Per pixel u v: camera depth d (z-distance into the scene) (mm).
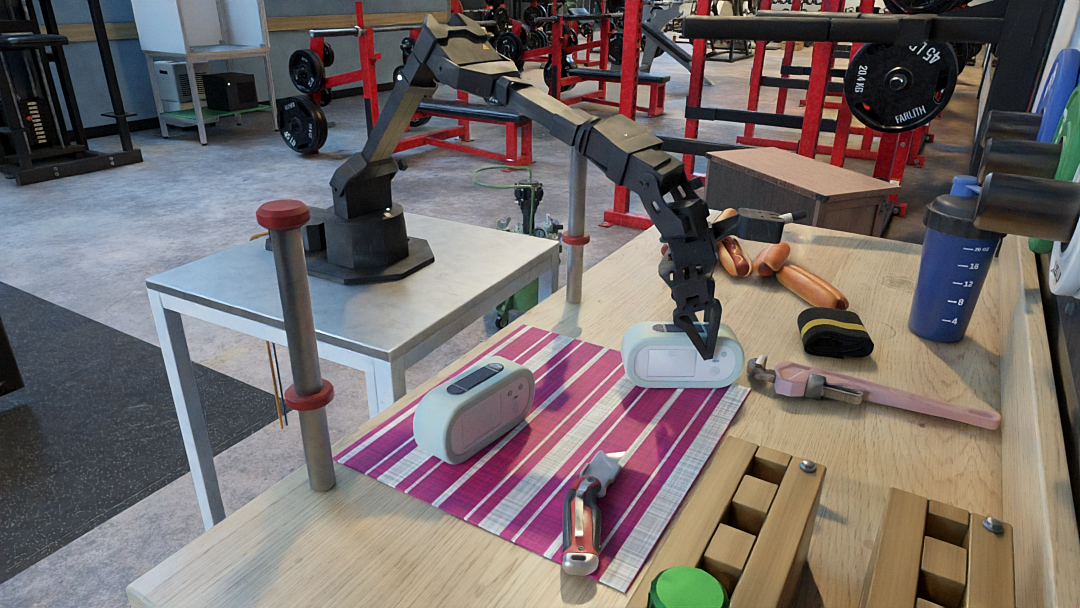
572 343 924
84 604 1625
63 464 2089
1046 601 435
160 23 5771
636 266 1187
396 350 868
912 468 697
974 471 695
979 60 14902
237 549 584
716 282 1129
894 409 795
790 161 2592
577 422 757
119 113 5298
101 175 5129
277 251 550
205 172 5257
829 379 809
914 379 857
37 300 3139
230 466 2093
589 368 864
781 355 908
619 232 4135
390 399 886
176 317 1081
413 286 1040
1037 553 484
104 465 2088
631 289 1097
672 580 382
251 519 616
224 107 6357
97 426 2268
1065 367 742
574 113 800
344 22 8454
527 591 548
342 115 7575
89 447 2166
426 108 5677
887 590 433
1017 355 777
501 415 720
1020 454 625
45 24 5259
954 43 4183
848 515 634
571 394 809
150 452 2148
